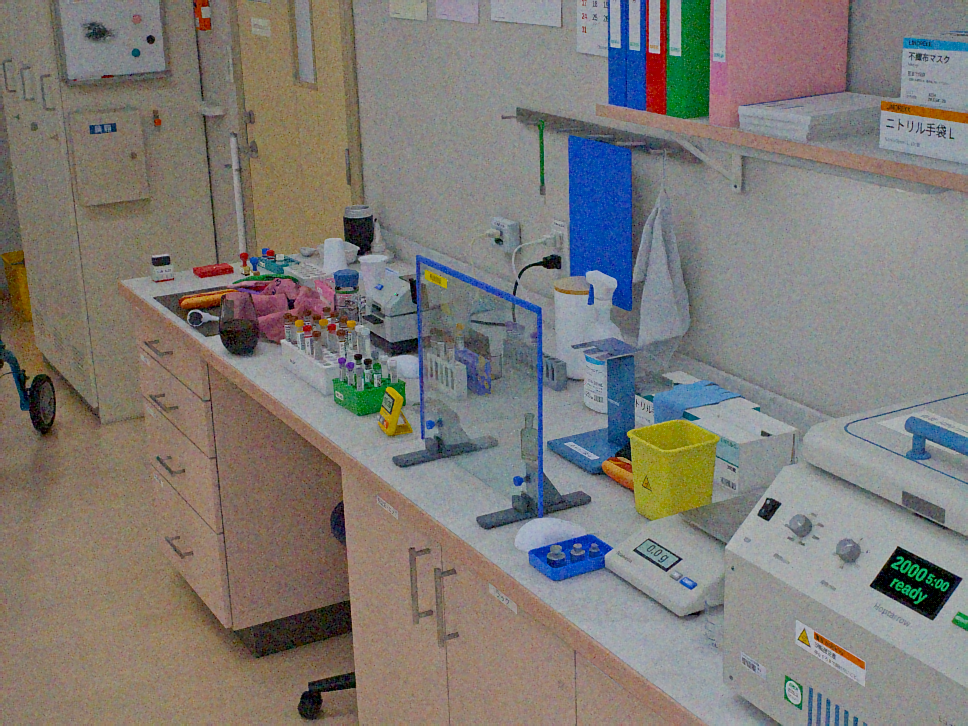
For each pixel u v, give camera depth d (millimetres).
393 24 3740
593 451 2506
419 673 2537
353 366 2782
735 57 2206
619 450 2458
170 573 4115
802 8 2243
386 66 3820
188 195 5238
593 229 2984
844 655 1544
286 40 4368
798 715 1634
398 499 2404
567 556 2150
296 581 3639
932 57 1919
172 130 5152
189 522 3707
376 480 2474
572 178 3020
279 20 4389
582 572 2098
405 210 3872
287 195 4588
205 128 5220
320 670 3575
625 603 2011
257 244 4916
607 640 1915
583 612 1991
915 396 2326
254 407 3467
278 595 3625
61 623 3854
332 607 3710
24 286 6562
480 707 2337
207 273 3800
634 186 2915
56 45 4894
